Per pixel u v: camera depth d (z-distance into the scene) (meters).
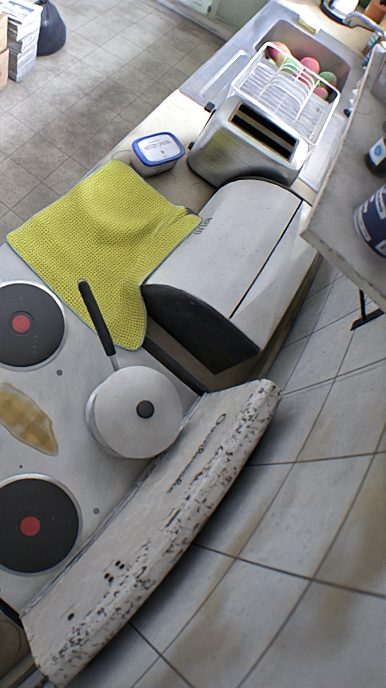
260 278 0.742
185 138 1.144
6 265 0.940
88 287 0.794
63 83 2.515
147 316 0.898
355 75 1.387
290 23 1.528
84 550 0.635
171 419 0.697
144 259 0.902
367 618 0.193
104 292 0.919
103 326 0.769
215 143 0.963
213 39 2.851
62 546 0.668
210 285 0.750
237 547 0.430
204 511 0.499
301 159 0.883
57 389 0.817
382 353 0.442
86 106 2.426
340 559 0.269
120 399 0.712
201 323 0.762
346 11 1.520
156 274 0.854
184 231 0.907
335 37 1.512
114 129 2.348
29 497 0.712
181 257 0.841
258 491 0.493
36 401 0.805
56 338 0.858
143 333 0.861
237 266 0.763
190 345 0.839
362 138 0.546
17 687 0.514
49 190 2.137
